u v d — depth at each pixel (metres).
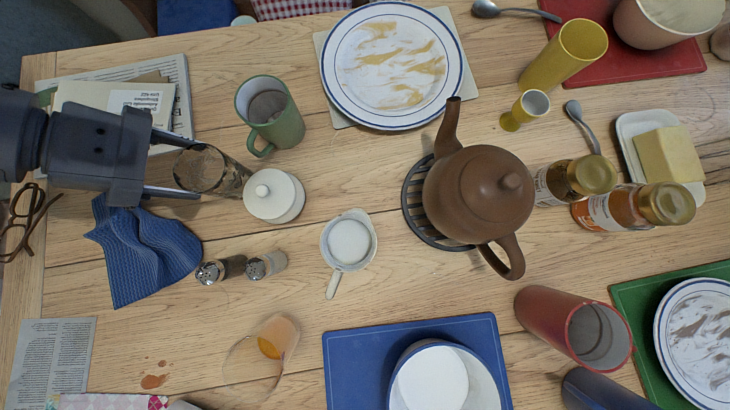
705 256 0.372
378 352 0.344
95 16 0.866
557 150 0.401
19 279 0.368
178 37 0.440
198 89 0.422
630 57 0.424
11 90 0.186
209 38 0.439
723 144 0.403
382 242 0.377
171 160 0.400
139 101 0.397
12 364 0.348
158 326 0.356
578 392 0.289
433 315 0.358
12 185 0.393
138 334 0.355
